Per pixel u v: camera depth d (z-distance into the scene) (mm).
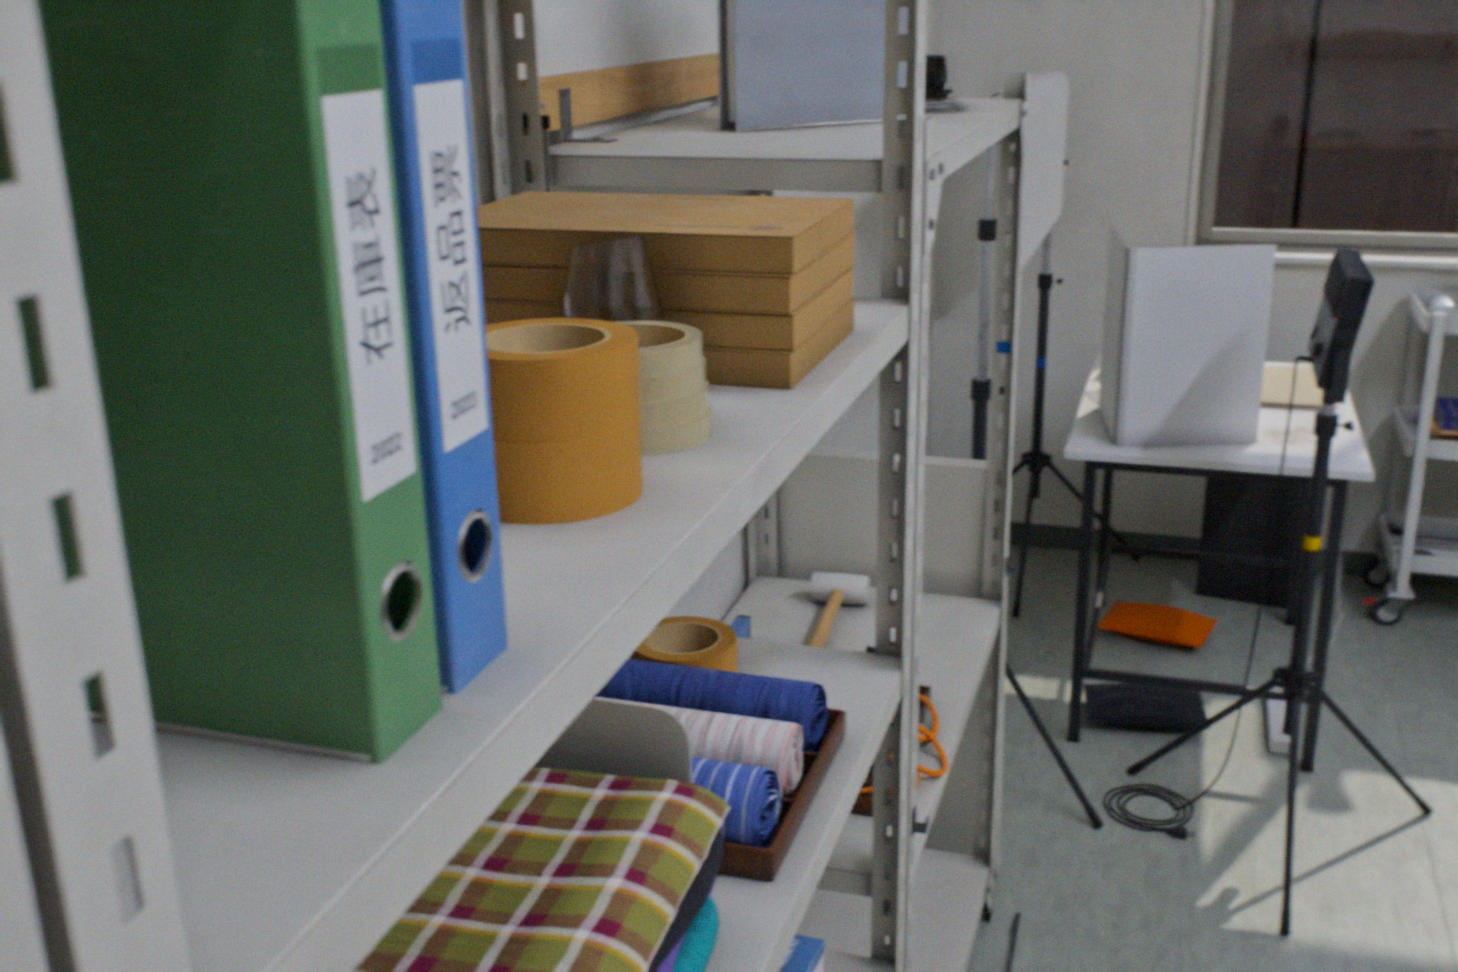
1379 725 3354
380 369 572
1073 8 3961
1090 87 4011
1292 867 2656
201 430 572
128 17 525
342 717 596
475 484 658
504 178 1563
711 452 998
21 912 363
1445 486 4051
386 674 596
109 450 589
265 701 606
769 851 1197
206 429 571
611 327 916
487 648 683
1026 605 4043
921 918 2502
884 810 1681
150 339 566
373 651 584
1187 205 4029
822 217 1203
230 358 558
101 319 570
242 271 544
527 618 737
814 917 2511
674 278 1152
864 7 1814
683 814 1064
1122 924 2660
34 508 356
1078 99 4030
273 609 589
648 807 1068
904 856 1681
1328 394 2525
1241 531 3979
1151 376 3038
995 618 2436
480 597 671
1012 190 2292
